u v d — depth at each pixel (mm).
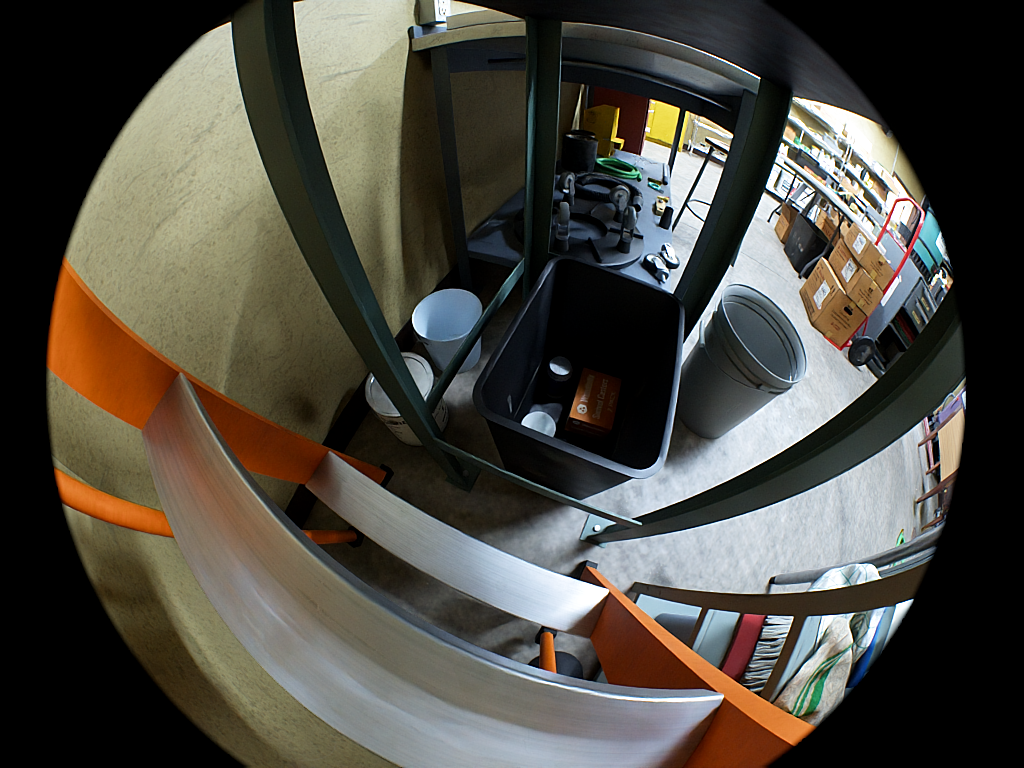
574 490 589
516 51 511
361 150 426
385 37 250
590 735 52
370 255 612
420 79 414
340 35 176
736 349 508
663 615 457
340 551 620
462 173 776
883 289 487
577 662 457
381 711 56
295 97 85
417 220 707
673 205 1539
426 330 859
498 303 595
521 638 522
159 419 120
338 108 311
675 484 700
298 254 426
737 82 177
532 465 548
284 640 67
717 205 431
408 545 366
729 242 404
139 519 84
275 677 51
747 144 239
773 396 508
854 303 709
